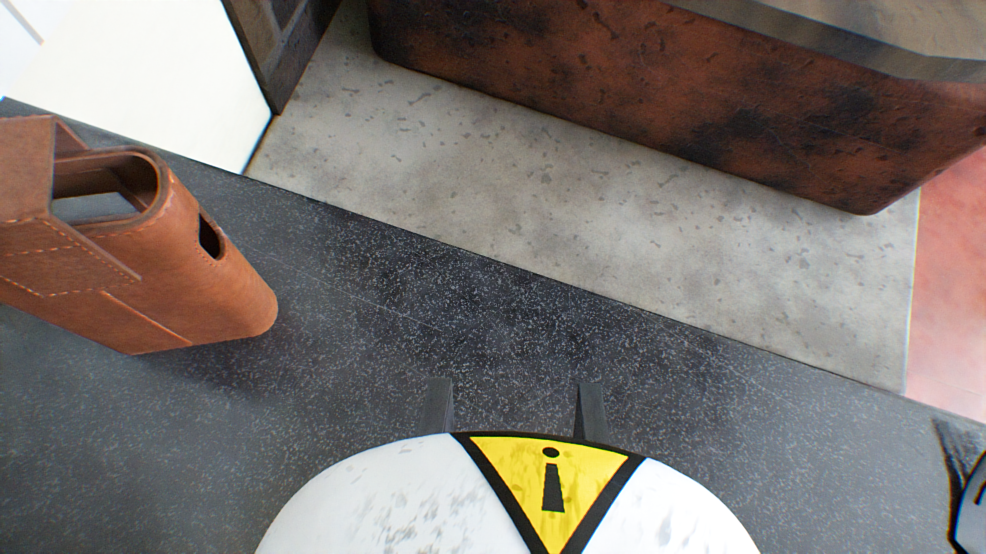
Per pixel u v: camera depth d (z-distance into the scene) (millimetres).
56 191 164
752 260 554
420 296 266
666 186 572
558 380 259
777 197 578
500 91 564
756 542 244
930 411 268
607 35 462
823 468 256
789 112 475
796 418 262
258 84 524
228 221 270
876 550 247
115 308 194
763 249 559
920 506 254
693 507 77
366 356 255
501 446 79
